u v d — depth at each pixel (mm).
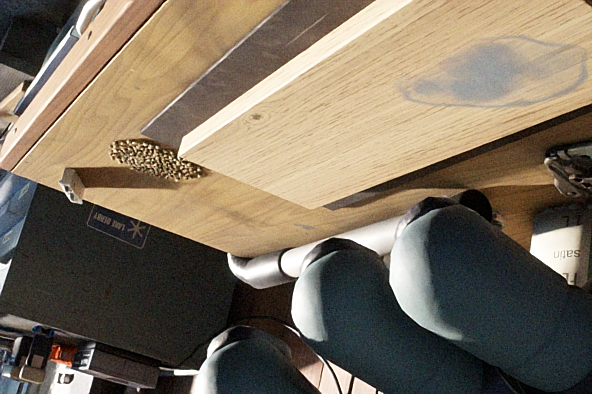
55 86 696
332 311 92
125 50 589
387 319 92
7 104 2546
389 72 495
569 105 483
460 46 451
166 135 713
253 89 589
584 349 84
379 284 93
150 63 600
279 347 102
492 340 83
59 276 1526
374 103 536
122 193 909
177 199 887
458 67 471
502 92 487
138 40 571
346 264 94
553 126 550
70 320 1520
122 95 663
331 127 584
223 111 632
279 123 597
